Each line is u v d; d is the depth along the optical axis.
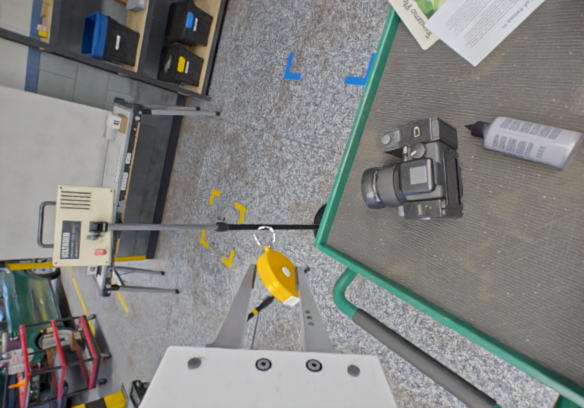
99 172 2.502
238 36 2.386
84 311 5.256
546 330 0.380
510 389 1.085
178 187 2.984
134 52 2.208
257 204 2.123
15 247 2.310
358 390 0.136
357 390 0.136
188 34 2.386
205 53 2.536
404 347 0.484
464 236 0.449
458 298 0.450
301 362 0.150
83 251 0.880
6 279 6.116
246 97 2.274
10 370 3.562
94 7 2.294
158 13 2.570
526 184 0.401
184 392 0.130
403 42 0.530
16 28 2.074
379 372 0.147
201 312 2.573
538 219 0.390
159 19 2.590
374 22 1.543
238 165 2.303
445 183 0.398
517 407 1.069
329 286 1.659
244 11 2.345
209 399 0.127
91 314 4.723
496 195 0.423
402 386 1.355
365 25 1.580
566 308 0.368
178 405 0.124
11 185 2.171
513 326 0.403
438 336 1.261
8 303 5.513
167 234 3.106
